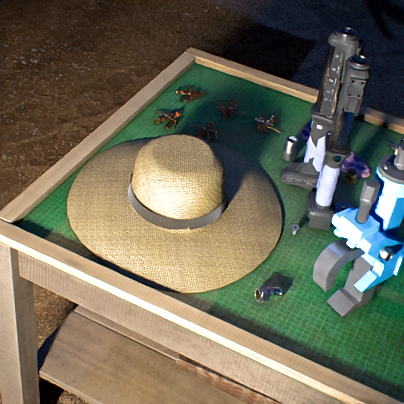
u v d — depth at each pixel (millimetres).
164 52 3258
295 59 3326
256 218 1407
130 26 3410
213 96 1753
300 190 1516
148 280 1272
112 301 1290
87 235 1339
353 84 1221
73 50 3194
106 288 1248
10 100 2858
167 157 1348
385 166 1108
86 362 1660
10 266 1344
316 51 3403
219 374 1603
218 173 1346
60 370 1636
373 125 1726
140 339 1724
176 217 1329
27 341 1516
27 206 1370
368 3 3858
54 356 1663
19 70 3029
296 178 1508
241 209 1415
